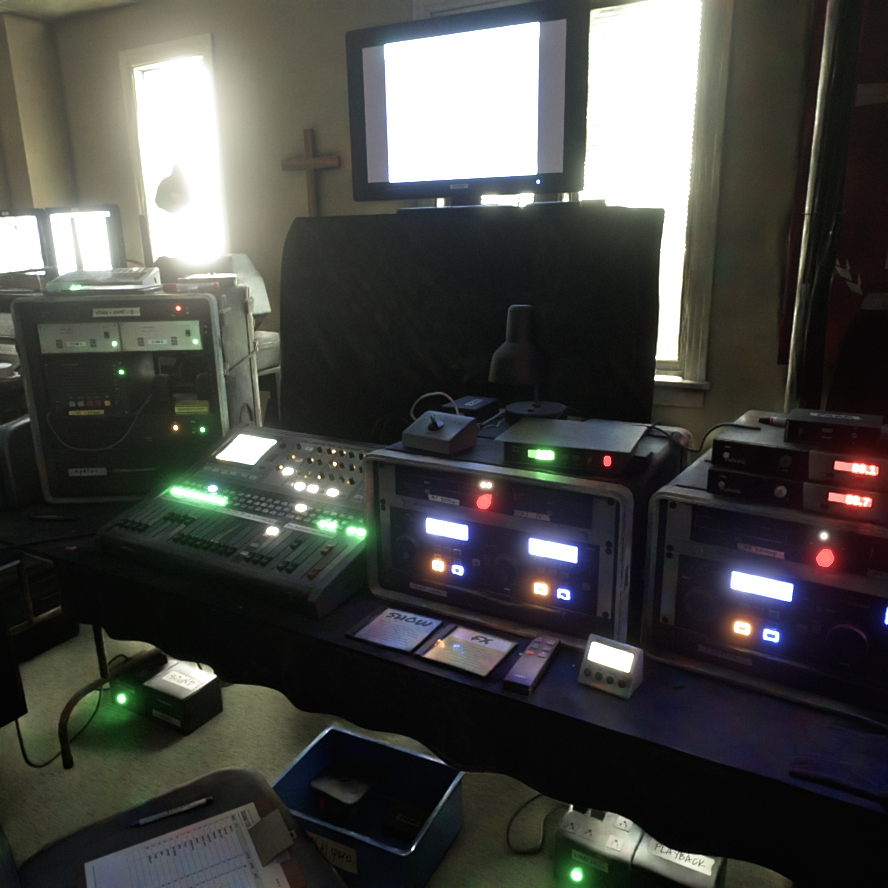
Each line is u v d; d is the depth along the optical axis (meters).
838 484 1.102
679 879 1.617
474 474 1.364
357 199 2.227
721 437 1.184
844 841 0.993
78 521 2.029
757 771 1.046
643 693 1.227
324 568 1.537
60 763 2.212
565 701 1.210
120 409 2.118
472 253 1.959
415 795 1.997
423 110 2.072
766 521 1.168
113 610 1.713
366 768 2.052
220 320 2.070
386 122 2.129
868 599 1.113
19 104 4.370
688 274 3.093
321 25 3.580
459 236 1.968
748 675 1.249
